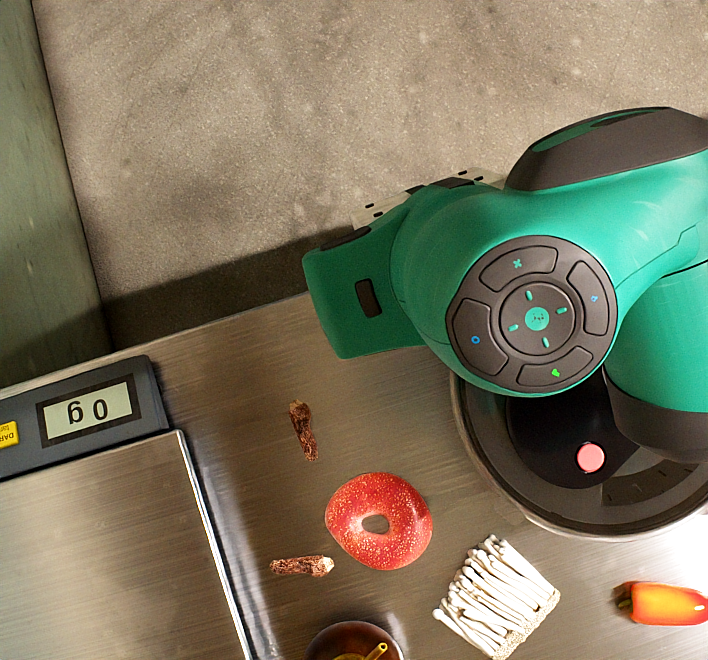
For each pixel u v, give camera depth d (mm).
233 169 1891
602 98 1880
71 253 1752
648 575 896
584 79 1886
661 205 429
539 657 890
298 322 939
